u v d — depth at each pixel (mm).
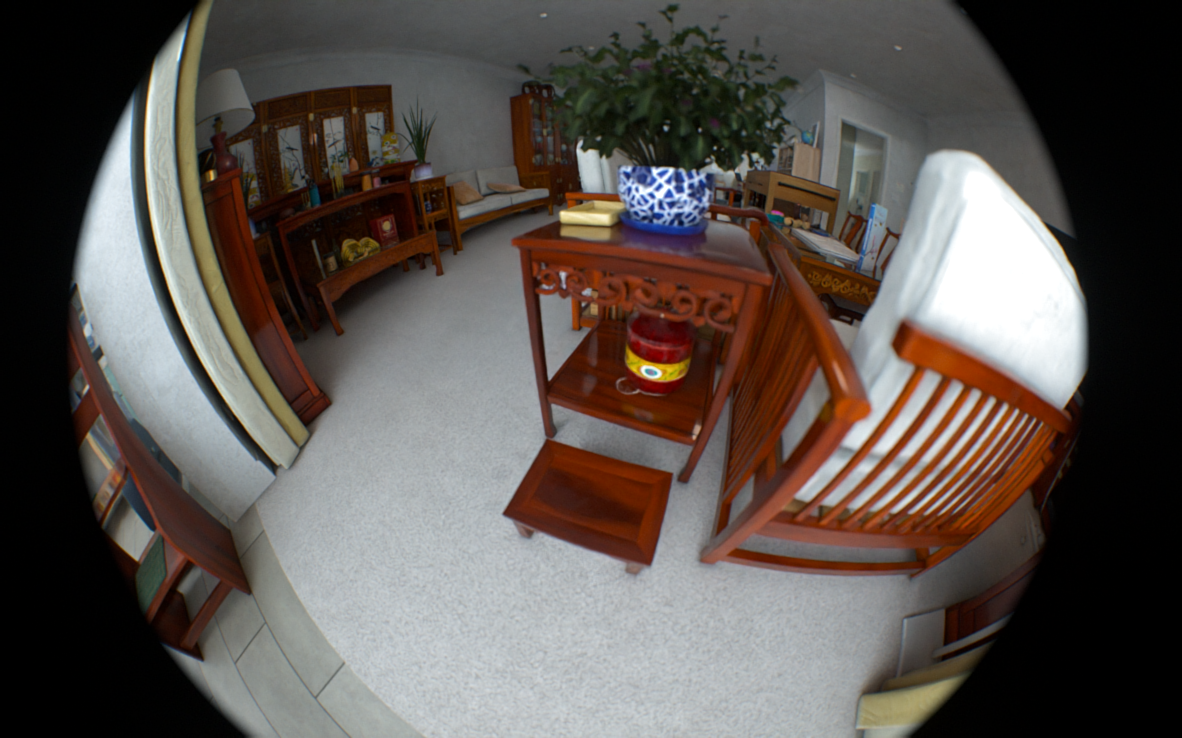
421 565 552
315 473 724
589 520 551
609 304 574
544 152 4316
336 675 205
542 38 2200
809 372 367
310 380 919
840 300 1066
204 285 364
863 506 284
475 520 684
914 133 1250
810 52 1328
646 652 389
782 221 1411
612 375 882
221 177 334
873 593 308
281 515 544
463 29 1671
